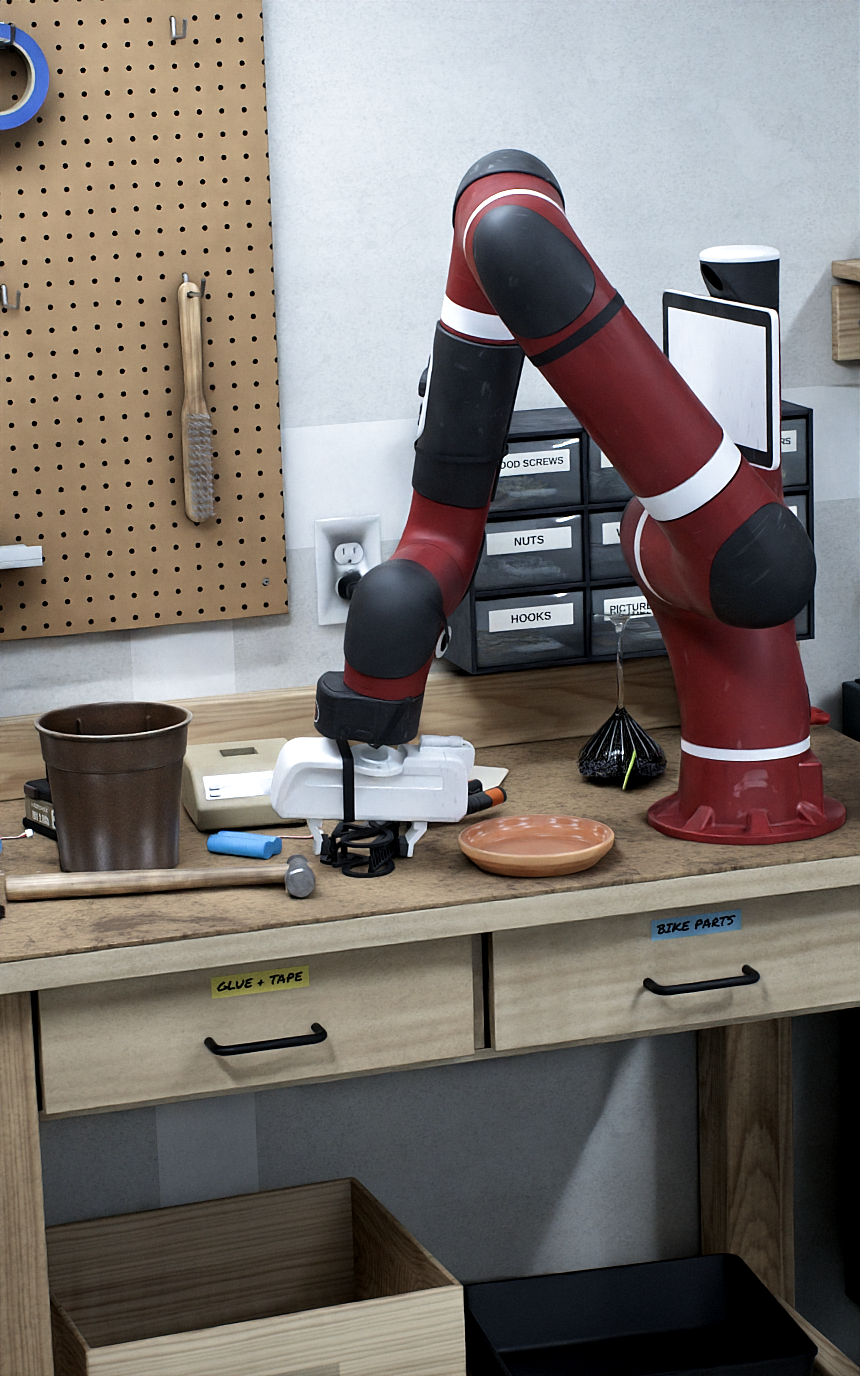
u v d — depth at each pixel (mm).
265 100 3738
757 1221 4130
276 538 3846
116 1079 3330
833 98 3976
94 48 3667
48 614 3780
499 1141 4120
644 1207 4202
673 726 4038
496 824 3539
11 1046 3295
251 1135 4015
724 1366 3695
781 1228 4143
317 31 3766
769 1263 4148
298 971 3367
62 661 3823
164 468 3788
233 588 3842
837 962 3558
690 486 3243
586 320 3177
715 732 3539
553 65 3860
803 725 3560
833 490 4081
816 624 4111
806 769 3559
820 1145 4263
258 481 3825
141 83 3690
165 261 3740
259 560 3845
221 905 3364
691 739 3565
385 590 3344
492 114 3849
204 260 3753
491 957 3437
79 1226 3869
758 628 3356
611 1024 3489
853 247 4024
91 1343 3904
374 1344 3635
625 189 3918
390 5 3786
